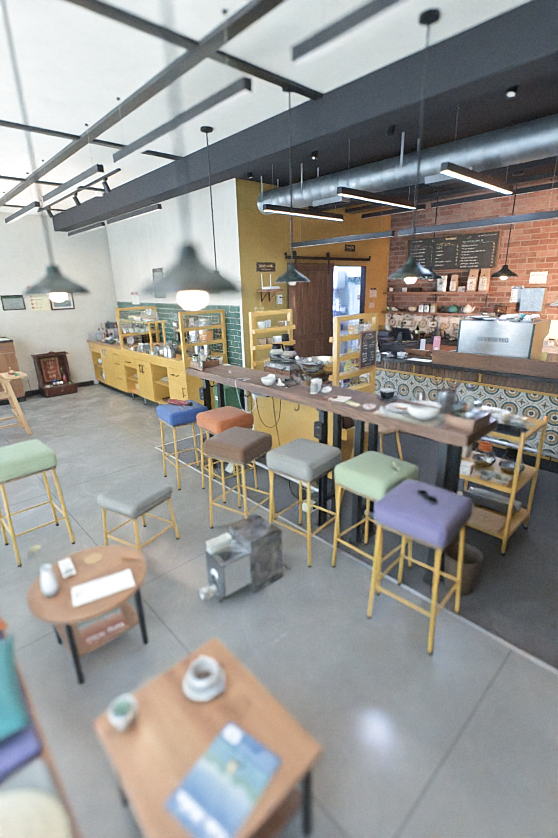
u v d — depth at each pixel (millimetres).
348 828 1429
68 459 4573
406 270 2231
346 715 1801
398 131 3448
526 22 1877
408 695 1880
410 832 1415
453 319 6606
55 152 3760
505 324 4018
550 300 5593
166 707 1424
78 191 5204
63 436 5290
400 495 2127
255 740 1309
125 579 2045
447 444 2266
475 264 6173
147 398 6359
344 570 2704
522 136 2882
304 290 5902
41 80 2459
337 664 2041
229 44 2138
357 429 2712
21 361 7176
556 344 5590
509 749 1656
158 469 4266
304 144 2963
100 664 2074
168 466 4331
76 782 1582
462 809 1472
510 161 3031
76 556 2238
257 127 3196
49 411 6387
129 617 2175
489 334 4148
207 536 3107
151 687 1496
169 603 2461
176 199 5782
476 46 2037
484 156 3091
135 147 2649
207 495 3713
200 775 1220
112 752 1291
